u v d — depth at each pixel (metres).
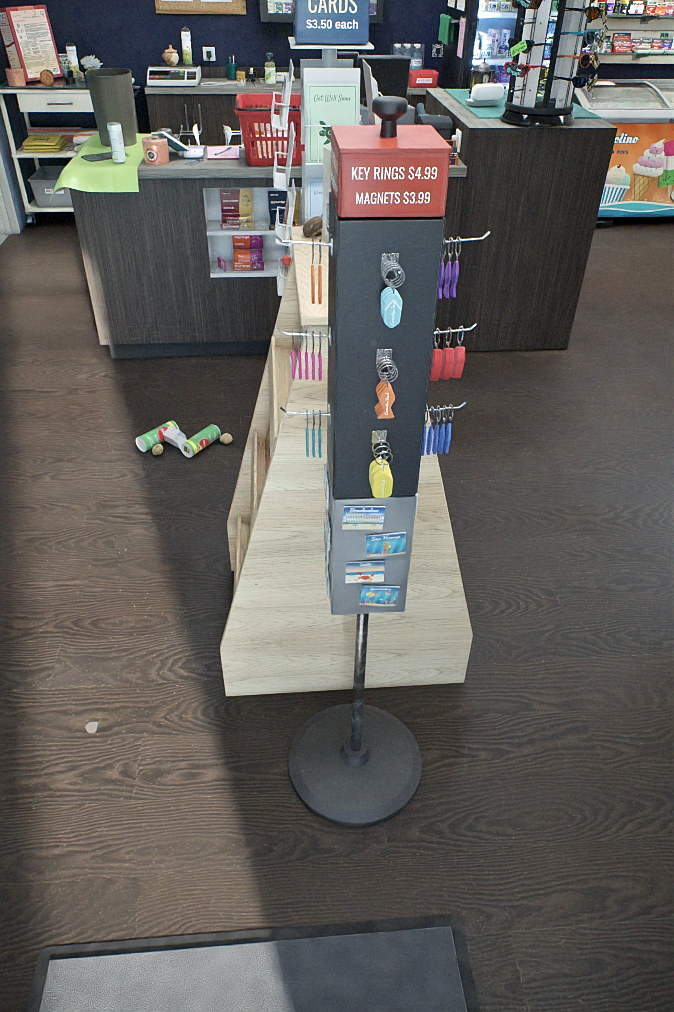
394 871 1.683
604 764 1.911
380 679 2.075
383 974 1.508
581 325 4.119
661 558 2.559
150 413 3.287
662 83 5.505
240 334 3.636
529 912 1.616
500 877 1.676
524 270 3.581
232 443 3.101
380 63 3.244
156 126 5.075
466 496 2.829
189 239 3.331
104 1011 1.448
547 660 2.186
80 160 3.198
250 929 1.580
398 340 1.094
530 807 1.813
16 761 1.892
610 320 4.180
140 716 2.007
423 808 1.807
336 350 1.099
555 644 2.237
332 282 1.094
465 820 1.783
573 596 2.403
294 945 1.549
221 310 3.551
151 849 1.715
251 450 2.145
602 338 3.986
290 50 5.245
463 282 3.592
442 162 0.946
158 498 2.789
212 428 3.074
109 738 1.951
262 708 2.034
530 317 3.737
